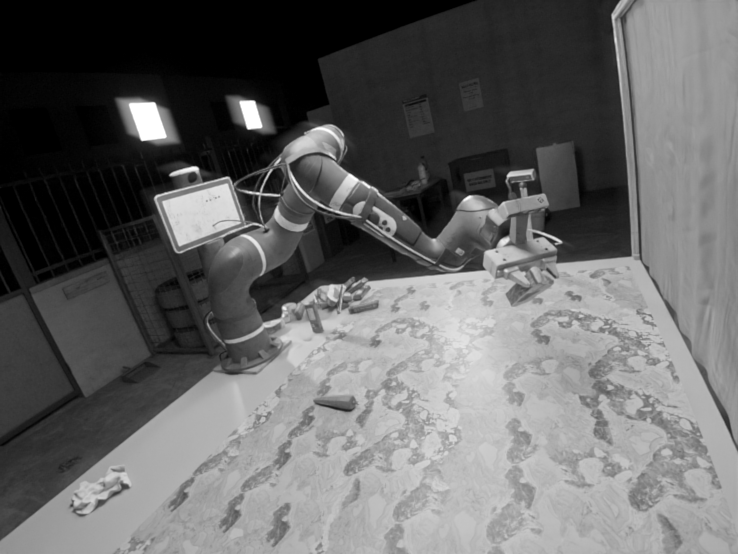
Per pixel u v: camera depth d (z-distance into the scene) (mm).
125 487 812
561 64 5156
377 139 6563
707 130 581
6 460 2428
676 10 613
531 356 914
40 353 2862
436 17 5510
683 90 656
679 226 806
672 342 815
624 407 684
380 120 6419
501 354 955
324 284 4482
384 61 6029
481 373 903
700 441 566
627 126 1141
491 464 650
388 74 6085
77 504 764
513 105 5593
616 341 876
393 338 1181
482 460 663
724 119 504
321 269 5149
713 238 625
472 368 931
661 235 963
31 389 2776
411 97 6093
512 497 578
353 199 885
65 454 2354
